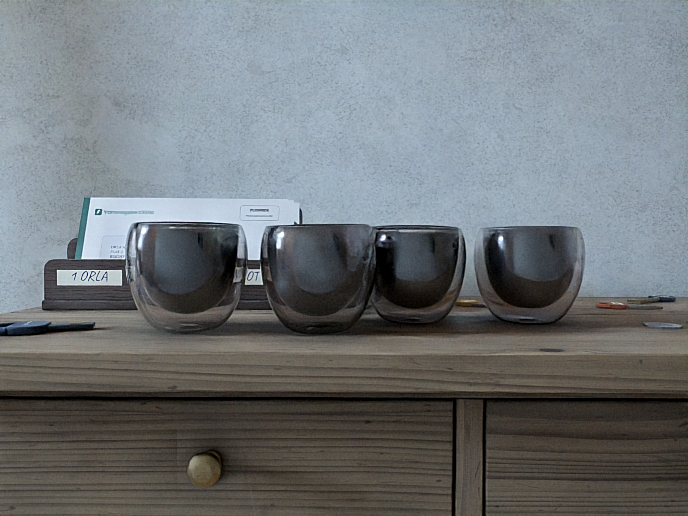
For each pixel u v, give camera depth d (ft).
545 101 2.123
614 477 1.032
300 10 2.109
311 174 2.127
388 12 2.111
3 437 1.025
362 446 1.029
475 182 2.131
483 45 2.116
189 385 0.928
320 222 2.133
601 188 2.133
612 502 1.033
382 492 1.031
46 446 1.026
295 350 0.946
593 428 1.029
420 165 2.128
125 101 2.117
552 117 2.125
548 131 2.126
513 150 2.128
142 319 1.345
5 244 2.131
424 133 2.125
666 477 1.032
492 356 0.929
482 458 1.031
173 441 1.027
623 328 1.227
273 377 0.928
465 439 1.029
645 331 1.183
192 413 1.026
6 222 2.128
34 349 0.945
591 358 0.930
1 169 2.122
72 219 2.129
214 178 2.126
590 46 2.117
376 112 2.121
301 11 2.109
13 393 1.023
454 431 1.045
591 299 1.935
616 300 1.901
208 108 2.119
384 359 0.928
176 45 2.111
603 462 1.031
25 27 2.107
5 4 2.104
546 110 2.124
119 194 2.127
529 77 2.120
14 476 1.028
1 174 2.123
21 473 1.028
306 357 0.928
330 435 1.028
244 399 1.030
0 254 2.132
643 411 1.029
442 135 2.125
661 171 2.132
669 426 1.030
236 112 2.119
